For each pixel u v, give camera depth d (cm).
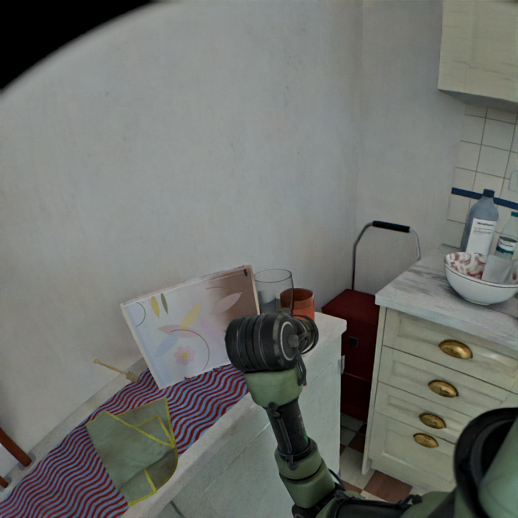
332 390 93.2
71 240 43.0
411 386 104.2
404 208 107.0
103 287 54.2
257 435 68.7
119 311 60.3
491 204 80.3
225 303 57.3
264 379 41.4
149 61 26.7
